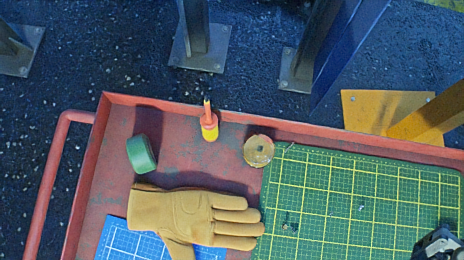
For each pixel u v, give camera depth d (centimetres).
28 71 156.1
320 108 159.0
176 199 64.6
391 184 69.8
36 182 142.8
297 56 149.3
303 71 154.1
